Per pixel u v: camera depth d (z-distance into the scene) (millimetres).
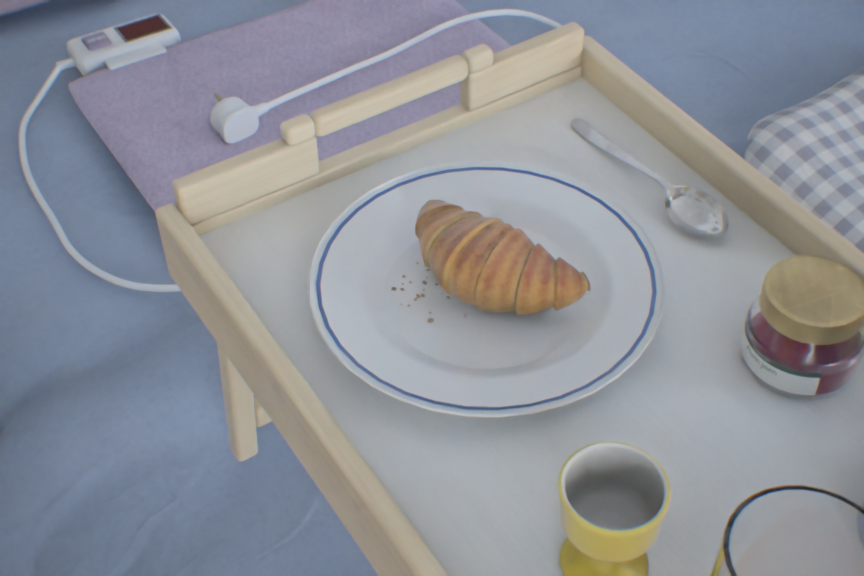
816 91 1265
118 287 1097
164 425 989
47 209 1153
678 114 823
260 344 692
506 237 711
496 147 839
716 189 808
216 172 766
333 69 1263
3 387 1058
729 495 649
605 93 872
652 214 793
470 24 1319
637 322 709
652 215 792
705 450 669
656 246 773
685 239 777
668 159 828
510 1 1384
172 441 988
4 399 1055
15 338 1074
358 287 733
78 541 973
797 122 1133
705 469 660
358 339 704
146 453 983
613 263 743
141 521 954
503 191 787
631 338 701
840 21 1337
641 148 836
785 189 1101
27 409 1029
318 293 726
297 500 942
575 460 590
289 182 798
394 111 1206
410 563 599
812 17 1343
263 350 689
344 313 717
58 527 988
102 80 1266
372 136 1180
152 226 1150
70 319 1072
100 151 1225
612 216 768
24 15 1430
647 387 698
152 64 1283
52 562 981
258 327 701
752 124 1232
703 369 706
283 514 934
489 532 636
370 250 754
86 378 1029
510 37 1337
